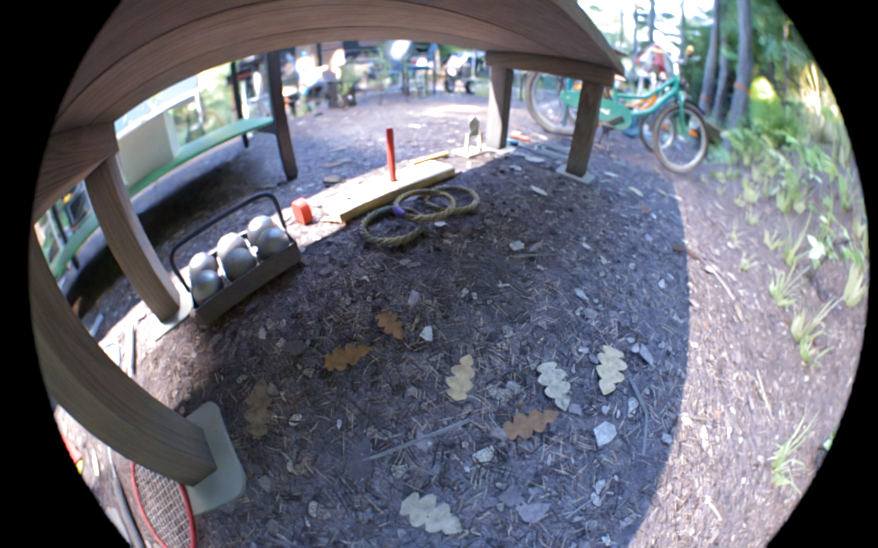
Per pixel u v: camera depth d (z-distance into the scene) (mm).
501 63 792
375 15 276
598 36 316
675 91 896
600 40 332
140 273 243
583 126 739
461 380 309
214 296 331
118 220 174
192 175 1119
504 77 820
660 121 1059
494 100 906
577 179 832
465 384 304
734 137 1226
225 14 96
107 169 120
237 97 1140
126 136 331
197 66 199
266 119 753
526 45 545
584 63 605
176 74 168
